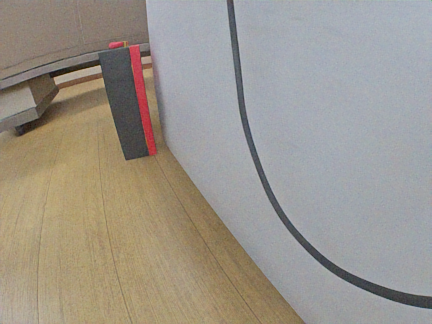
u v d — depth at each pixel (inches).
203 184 17.89
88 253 13.27
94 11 25.19
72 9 22.66
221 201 15.30
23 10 17.45
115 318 9.55
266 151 8.60
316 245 7.34
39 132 32.37
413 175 3.49
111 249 13.86
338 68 4.52
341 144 5.25
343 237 5.98
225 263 13.45
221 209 15.87
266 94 7.42
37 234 13.86
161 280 12.18
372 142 4.34
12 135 32.28
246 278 12.44
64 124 34.77
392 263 4.30
